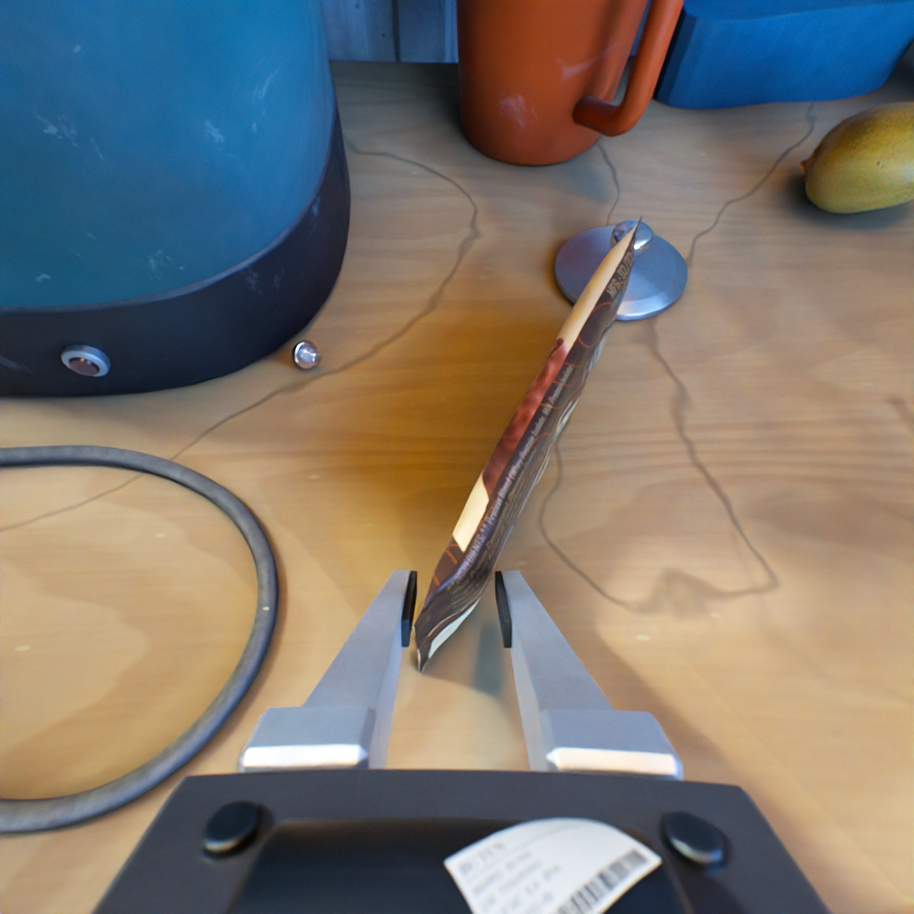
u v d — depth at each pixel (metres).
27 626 0.205
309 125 0.234
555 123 0.326
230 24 0.177
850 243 0.310
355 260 0.307
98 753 0.185
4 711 0.192
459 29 0.322
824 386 0.262
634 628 0.204
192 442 0.245
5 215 0.181
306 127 0.231
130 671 0.197
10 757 0.185
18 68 0.154
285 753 0.085
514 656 0.137
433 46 0.460
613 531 0.224
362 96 0.388
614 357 0.271
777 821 0.177
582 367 0.202
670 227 0.320
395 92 0.391
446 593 0.151
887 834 0.177
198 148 0.187
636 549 0.220
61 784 0.181
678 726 0.189
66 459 0.234
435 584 0.149
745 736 0.188
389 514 0.227
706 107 0.375
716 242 0.313
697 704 0.192
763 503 0.231
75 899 0.168
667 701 0.192
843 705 0.194
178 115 0.177
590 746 0.085
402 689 0.193
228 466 0.238
